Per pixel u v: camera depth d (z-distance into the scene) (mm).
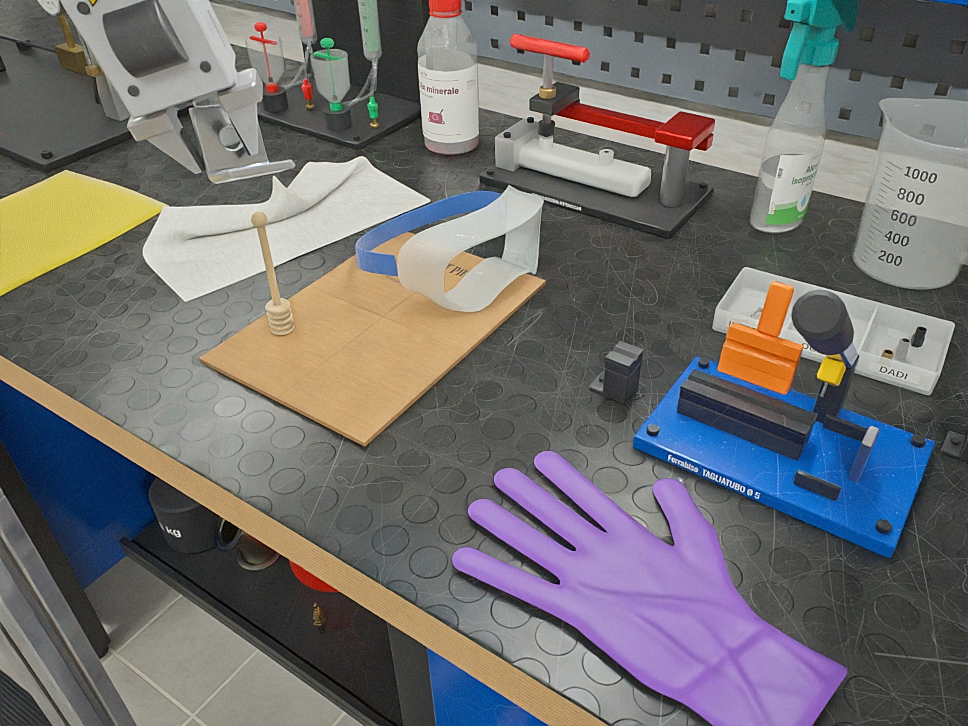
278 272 775
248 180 925
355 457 584
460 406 624
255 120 495
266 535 563
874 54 772
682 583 485
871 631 470
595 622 466
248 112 490
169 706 1393
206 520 1356
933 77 755
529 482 552
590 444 589
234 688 1414
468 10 999
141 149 992
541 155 889
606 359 607
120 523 1437
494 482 557
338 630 1270
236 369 656
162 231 835
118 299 744
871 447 520
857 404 617
